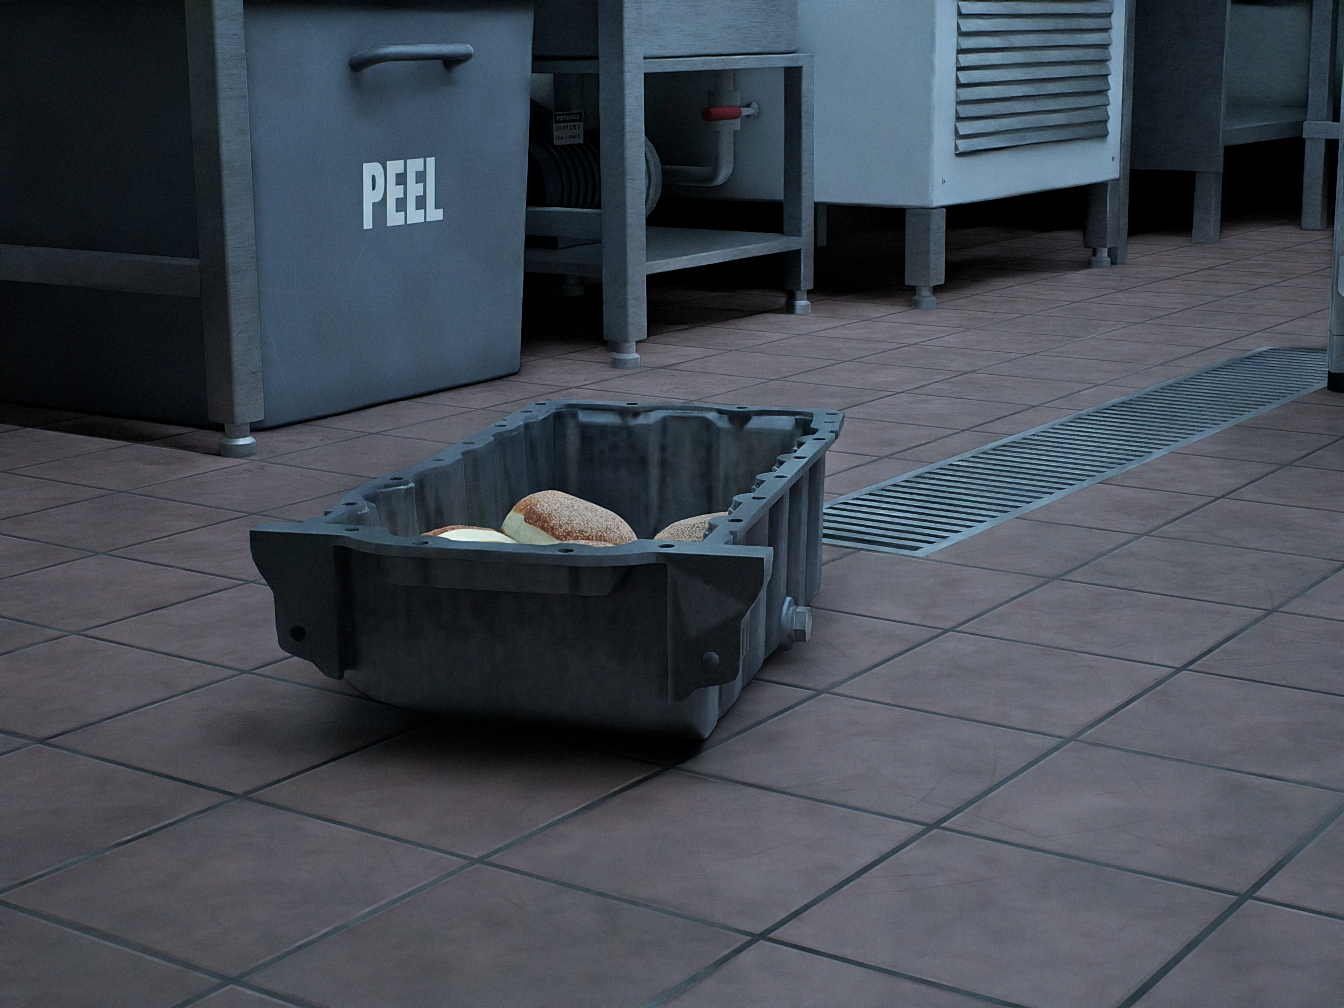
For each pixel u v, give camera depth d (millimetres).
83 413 2139
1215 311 2798
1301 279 3129
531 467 1445
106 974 871
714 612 1066
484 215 2253
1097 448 1916
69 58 2029
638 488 1479
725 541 1086
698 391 2231
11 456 1928
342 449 1945
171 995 852
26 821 1040
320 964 878
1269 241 3661
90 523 1664
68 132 2053
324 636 1124
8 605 1430
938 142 2805
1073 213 4222
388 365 2162
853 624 1365
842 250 3585
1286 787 1069
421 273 2182
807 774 1094
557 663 1116
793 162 2773
